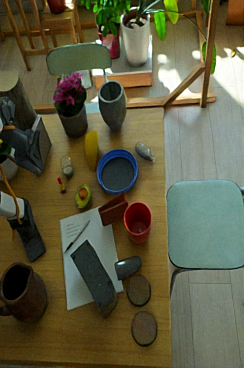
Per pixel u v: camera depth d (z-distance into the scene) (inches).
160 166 51.17
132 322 39.95
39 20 100.86
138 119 56.71
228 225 56.90
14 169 52.36
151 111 57.20
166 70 105.62
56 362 39.40
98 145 55.06
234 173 83.23
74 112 51.89
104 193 50.13
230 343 64.45
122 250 45.10
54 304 42.75
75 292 43.13
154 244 44.89
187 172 85.32
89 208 49.18
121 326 40.25
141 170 51.29
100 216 45.41
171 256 56.20
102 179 51.35
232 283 69.99
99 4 99.38
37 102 106.61
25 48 122.03
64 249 46.40
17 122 51.79
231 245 55.03
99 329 40.44
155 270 43.09
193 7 116.24
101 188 50.66
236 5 106.77
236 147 87.06
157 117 56.31
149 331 39.10
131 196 49.19
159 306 40.79
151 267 43.36
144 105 98.53
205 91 91.08
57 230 48.09
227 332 65.48
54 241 47.26
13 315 39.46
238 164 84.38
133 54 96.18
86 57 68.18
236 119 91.72
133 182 49.06
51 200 50.86
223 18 114.52
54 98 50.81
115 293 40.25
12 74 49.06
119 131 55.96
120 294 42.18
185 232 57.48
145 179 50.35
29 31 114.74
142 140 54.27
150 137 54.34
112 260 44.57
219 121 92.21
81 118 53.70
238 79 99.16
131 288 41.90
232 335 65.09
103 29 95.07
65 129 55.48
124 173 51.21
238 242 54.98
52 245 46.99
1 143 49.38
